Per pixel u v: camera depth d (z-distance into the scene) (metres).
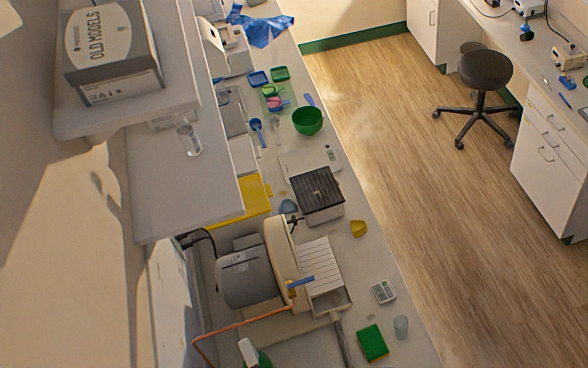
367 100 3.559
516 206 2.965
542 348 2.423
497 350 2.416
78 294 0.756
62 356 0.655
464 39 3.569
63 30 0.901
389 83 3.678
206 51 1.864
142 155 1.255
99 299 0.825
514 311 2.544
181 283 1.362
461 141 3.234
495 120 3.431
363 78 3.714
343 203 1.734
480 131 3.363
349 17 3.804
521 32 2.682
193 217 1.134
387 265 1.663
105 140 1.020
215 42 1.879
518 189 3.047
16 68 0.789
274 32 2.478
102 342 0.785
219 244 1.637
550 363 2.377
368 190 3.041
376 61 3.843
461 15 3.407
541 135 2.479
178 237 1.429
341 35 3.888
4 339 0.547
